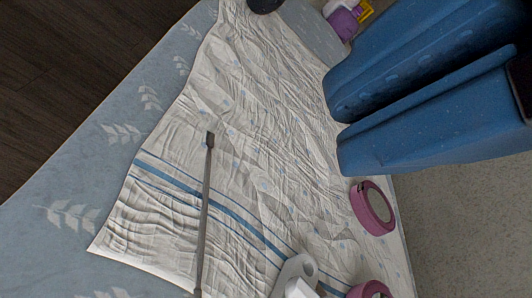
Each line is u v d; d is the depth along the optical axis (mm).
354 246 332
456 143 58
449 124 58
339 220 343
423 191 634
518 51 51
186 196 223
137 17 1778
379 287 288
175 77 284
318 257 285
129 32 1670
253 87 359
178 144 241
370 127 74
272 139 336
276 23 522
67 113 1202
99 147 199
